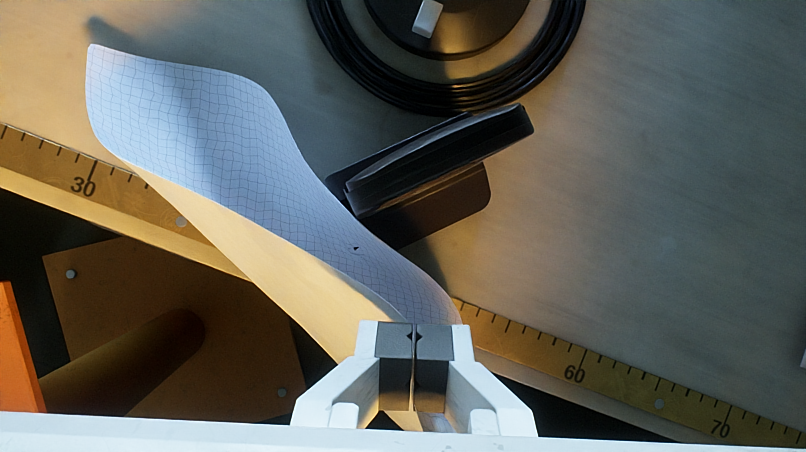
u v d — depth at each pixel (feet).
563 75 1.092
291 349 3.940
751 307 1.138
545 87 1.090
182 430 0.345
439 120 1.072
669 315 1.123
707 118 1.121
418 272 0.862
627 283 1.113
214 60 1.032
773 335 1.144
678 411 1.123
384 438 0.347
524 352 1.092
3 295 1.264
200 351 3.883
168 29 1.023
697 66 1.117
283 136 0.916
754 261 1.137
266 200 1.033
